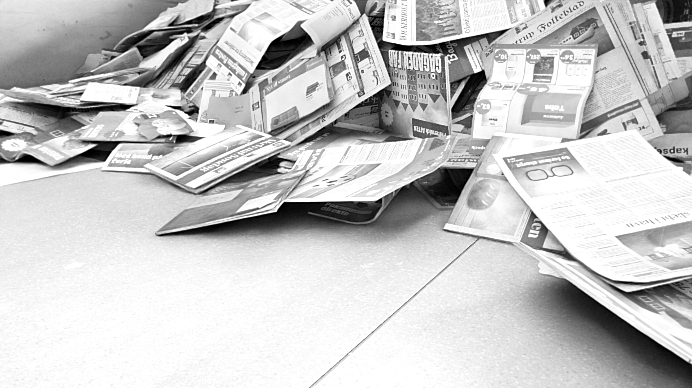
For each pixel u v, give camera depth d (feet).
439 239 3.056
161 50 7.861
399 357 1.931
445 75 3.833
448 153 3.267
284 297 2.362
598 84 3.704
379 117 4.740
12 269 2.609
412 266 2.694
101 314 2.202
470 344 2.017
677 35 3.991
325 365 1.879
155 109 5.319
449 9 4.828
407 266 2.693
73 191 3.897
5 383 1.764
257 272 2.606
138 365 1.867
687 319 2.102
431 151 3.370
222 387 1.756
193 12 8.322
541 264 2.715
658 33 3.942
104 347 1.972
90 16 7.916
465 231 3.115
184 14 8.341
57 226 3.192
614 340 2.055
